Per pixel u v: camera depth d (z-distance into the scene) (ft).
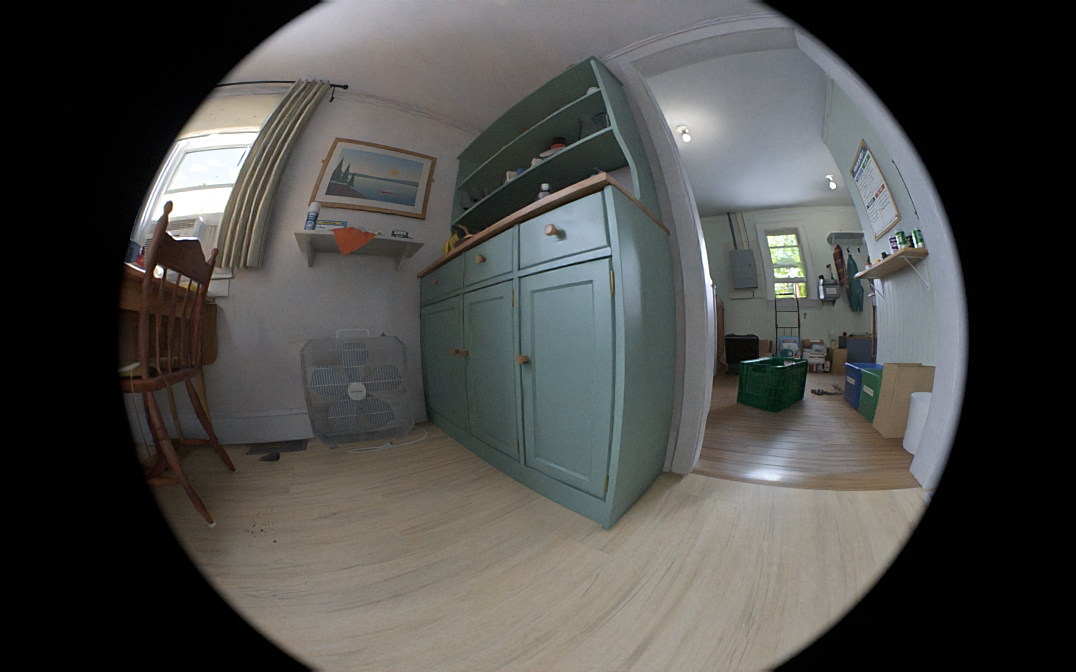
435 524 1.584
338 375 2.921
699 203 8.364
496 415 2.576
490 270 2.516
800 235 6.290
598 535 1.512
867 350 3.901
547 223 1.922
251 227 1.692
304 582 0.470
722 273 9.431
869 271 1.880
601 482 1.629
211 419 1.322
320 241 2.510
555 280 1.892
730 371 7.384
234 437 1.617
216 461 1.005
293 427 2.499
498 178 4.168
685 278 2.260
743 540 1.014
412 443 3.230
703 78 2.249
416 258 4.181
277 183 1.809
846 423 1.923
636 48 1.824
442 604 0.751
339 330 2.931
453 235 4.221
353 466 2.260
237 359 1.876
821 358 5.675
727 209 8.286
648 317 1.789
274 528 0.779
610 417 1.591
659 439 2.146
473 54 2.208
